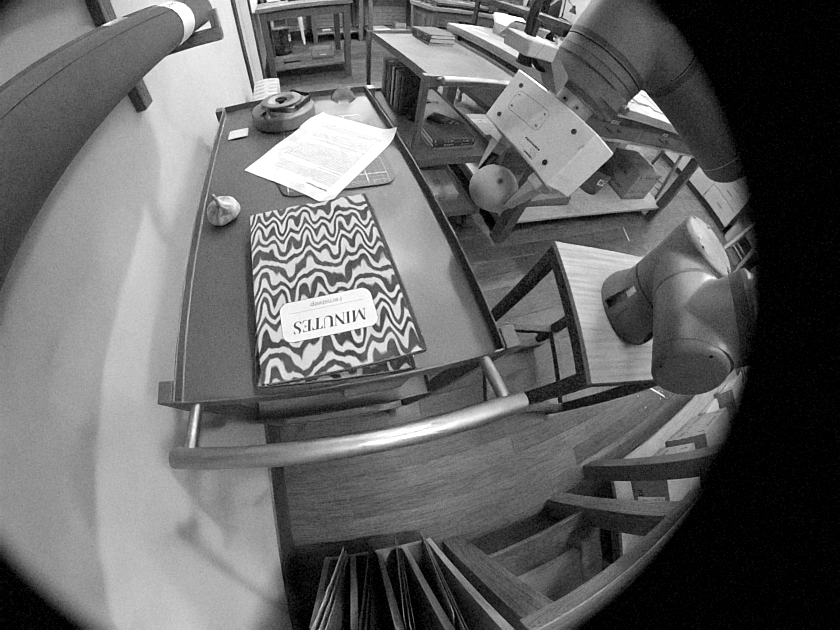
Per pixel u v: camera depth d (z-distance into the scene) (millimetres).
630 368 415
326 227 397
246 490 601
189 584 263
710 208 1453
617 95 157
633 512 361
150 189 442
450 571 479
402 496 860
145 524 249
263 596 454
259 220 415
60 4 168
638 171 1170
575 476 778
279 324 324
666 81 115
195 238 444
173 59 529
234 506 510
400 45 1018
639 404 860
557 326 969
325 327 318
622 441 796
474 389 1046
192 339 358
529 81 235
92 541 163
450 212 1349
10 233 73
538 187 259
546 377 1026
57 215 232
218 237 451
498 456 891
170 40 214
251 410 580
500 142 308
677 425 632
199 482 414
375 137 572
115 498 224
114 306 320
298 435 1011
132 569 189
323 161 533
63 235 241
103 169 315
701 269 244
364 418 1030
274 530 697
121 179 357
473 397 1029
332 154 545
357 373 305
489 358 303
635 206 1337
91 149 287
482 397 1024
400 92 1189
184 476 377
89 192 287
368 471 922
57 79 91
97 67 117
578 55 162
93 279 286
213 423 538
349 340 308
